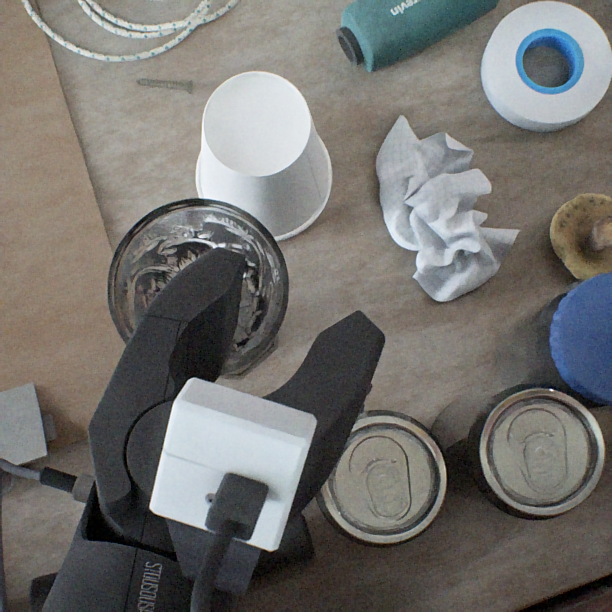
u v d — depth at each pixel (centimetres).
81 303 64.7
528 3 67.8
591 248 64.2
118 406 36.3
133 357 37.5
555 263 65.6
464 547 63.4
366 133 66.6
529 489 47.3
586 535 63.5
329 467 42.4
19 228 65.3
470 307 65.2
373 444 47.5
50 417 63.4
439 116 66.8
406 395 64.5
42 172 65.8
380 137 66.6
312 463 38.7
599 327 49.9
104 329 64.6
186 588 34.2
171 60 67.1
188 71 67.0
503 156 66.5
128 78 66.9
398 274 65.5
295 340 64.9
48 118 66.2
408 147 64.4
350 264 65.5
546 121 64.8
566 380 50.8
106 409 36.2
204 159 58.3
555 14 65.7
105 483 34.6
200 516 26.4
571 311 50.0
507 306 65.3
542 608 65.7
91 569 34.3
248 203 59.1
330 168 65.9
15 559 63.1
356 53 64.1
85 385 64.1
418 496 47.2
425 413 64.4
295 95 55.8
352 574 63.1
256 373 64.6
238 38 67.3
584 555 63.4
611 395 49.5
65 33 67.3
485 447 47.1
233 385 64.5
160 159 66.3
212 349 43.1
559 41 66.0
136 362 37.4
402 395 64.5
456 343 64.9
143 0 67.6
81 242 65.2
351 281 65.4
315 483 41.8
